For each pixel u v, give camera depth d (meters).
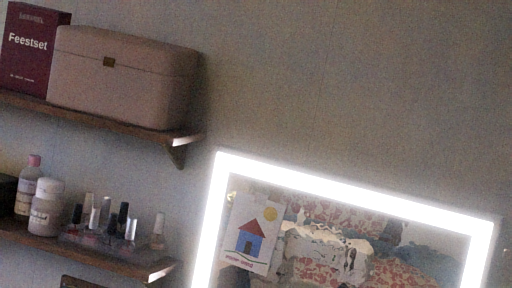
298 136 2.139
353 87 2.091
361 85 2.085
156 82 2.087
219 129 2.197
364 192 2.063
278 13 2.131
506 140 1.997
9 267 2.405
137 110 2.105
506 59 1.984
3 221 2.284
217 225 2.177
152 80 2.089
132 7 2.242
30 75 2.228
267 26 2.142
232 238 2.166
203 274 2.198
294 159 2.146
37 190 2.231
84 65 2.133
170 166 2.244
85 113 2.148
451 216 2.008
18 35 2.233
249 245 2.154
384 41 2.061
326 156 2.122
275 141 2.157
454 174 2.036
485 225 1.987
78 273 2.344
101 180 2.304
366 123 2.088
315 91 2.118
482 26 1.994
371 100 2.080
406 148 2.064
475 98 2.010
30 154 2.301
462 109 2.020
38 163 2.294
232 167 2.155
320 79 2.113
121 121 2.120
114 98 2.119
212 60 2.190
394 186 2.079
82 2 2.282
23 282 2.396
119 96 2.115
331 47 2.099
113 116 2.123
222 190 2.167
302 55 2.121
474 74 2.007
